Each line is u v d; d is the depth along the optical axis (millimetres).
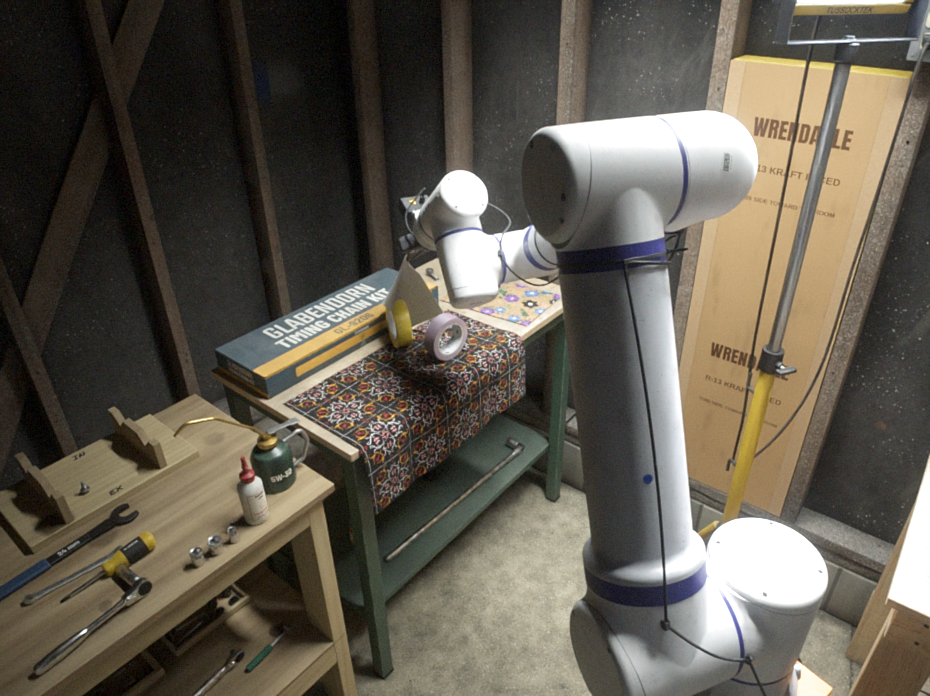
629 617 810
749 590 853
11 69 1587
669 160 741
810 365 1641
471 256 1288
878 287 1548
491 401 1690
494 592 1992
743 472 1458
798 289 1584
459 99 2021
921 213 1432
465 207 1273
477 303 1329
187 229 2094
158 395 2197
